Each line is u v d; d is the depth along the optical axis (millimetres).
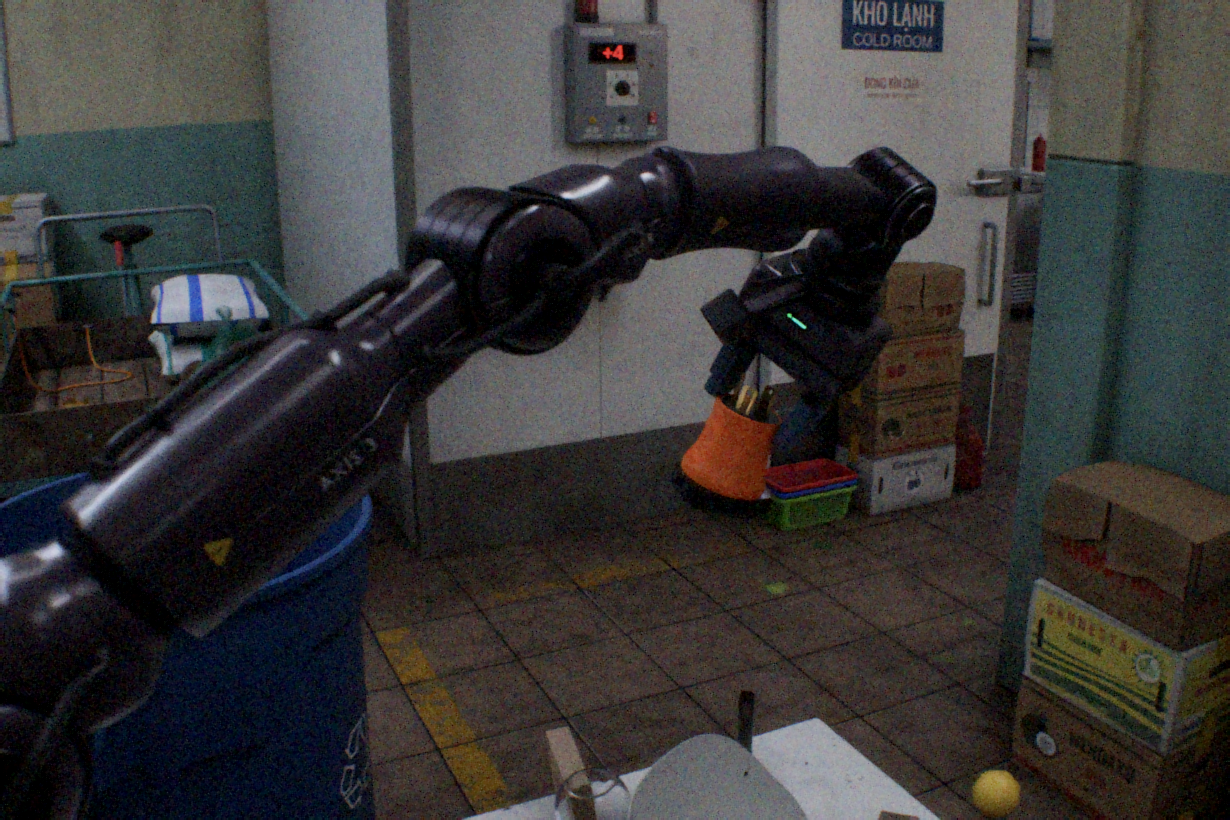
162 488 402
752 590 3135
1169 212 2059
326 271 4192
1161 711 1917
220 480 410
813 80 3431
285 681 1468
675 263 3478
